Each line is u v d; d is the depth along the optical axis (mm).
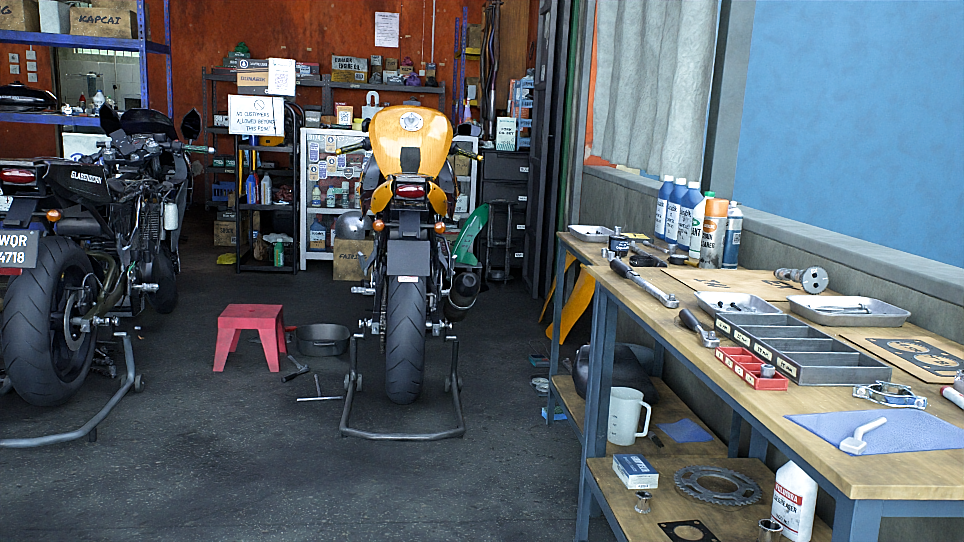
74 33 5046
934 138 5174
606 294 2021
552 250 5032
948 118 5148
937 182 5235
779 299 1814
